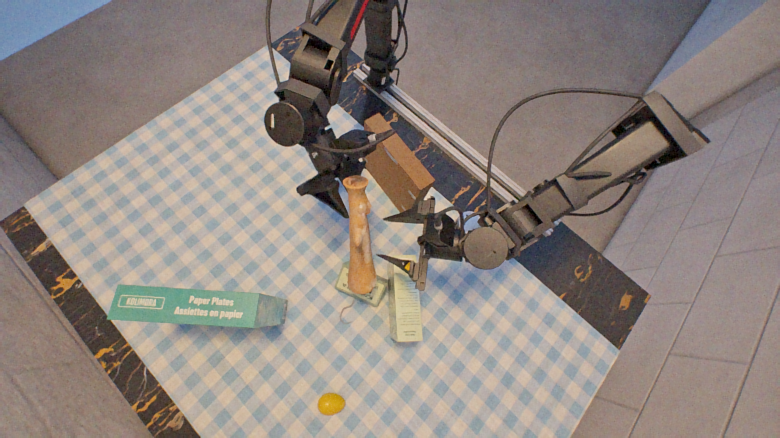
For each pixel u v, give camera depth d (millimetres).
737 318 814
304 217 789
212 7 2011
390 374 684
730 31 1547
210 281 722
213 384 654
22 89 1716
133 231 747
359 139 450
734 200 1125
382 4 562
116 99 1736
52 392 642
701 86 1778
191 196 787
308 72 440
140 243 739
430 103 1879
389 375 683
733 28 1533
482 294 756
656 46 2183
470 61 2012
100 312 685
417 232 797
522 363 711
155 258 730
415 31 2066
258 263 743
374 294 698
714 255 1023
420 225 804
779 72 1477
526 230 475
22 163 1386
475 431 659
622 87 2032
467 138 1814
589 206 1723
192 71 1834
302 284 734
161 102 1750
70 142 1631
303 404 654
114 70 1799
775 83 1440
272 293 723
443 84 1934
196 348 674
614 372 1015
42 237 729
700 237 1133
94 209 758
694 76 1768
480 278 769
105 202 766
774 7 1400
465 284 762
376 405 662
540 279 780
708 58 1674
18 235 727
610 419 906
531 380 700
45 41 1832
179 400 640
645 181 1803
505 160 1783
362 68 954
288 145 436
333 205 540
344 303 727
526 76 2004
